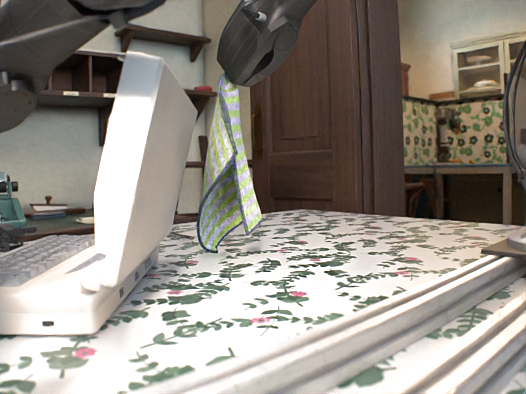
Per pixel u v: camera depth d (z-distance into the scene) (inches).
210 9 80.86
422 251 26.04
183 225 42.57
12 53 11.70
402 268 22.03
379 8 57.02
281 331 14.15
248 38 22.98
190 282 20.80
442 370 8.57
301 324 14.73
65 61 60.81
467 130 167.70
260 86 63.15
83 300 13.64
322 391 9.89
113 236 13.58
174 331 14.37
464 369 8.32
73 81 65.88
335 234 33.98
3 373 10.89
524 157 19.26
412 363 11.28
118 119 13.36
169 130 17.50
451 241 28.86
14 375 10.82
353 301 17.02
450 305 14.40
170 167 20.10
